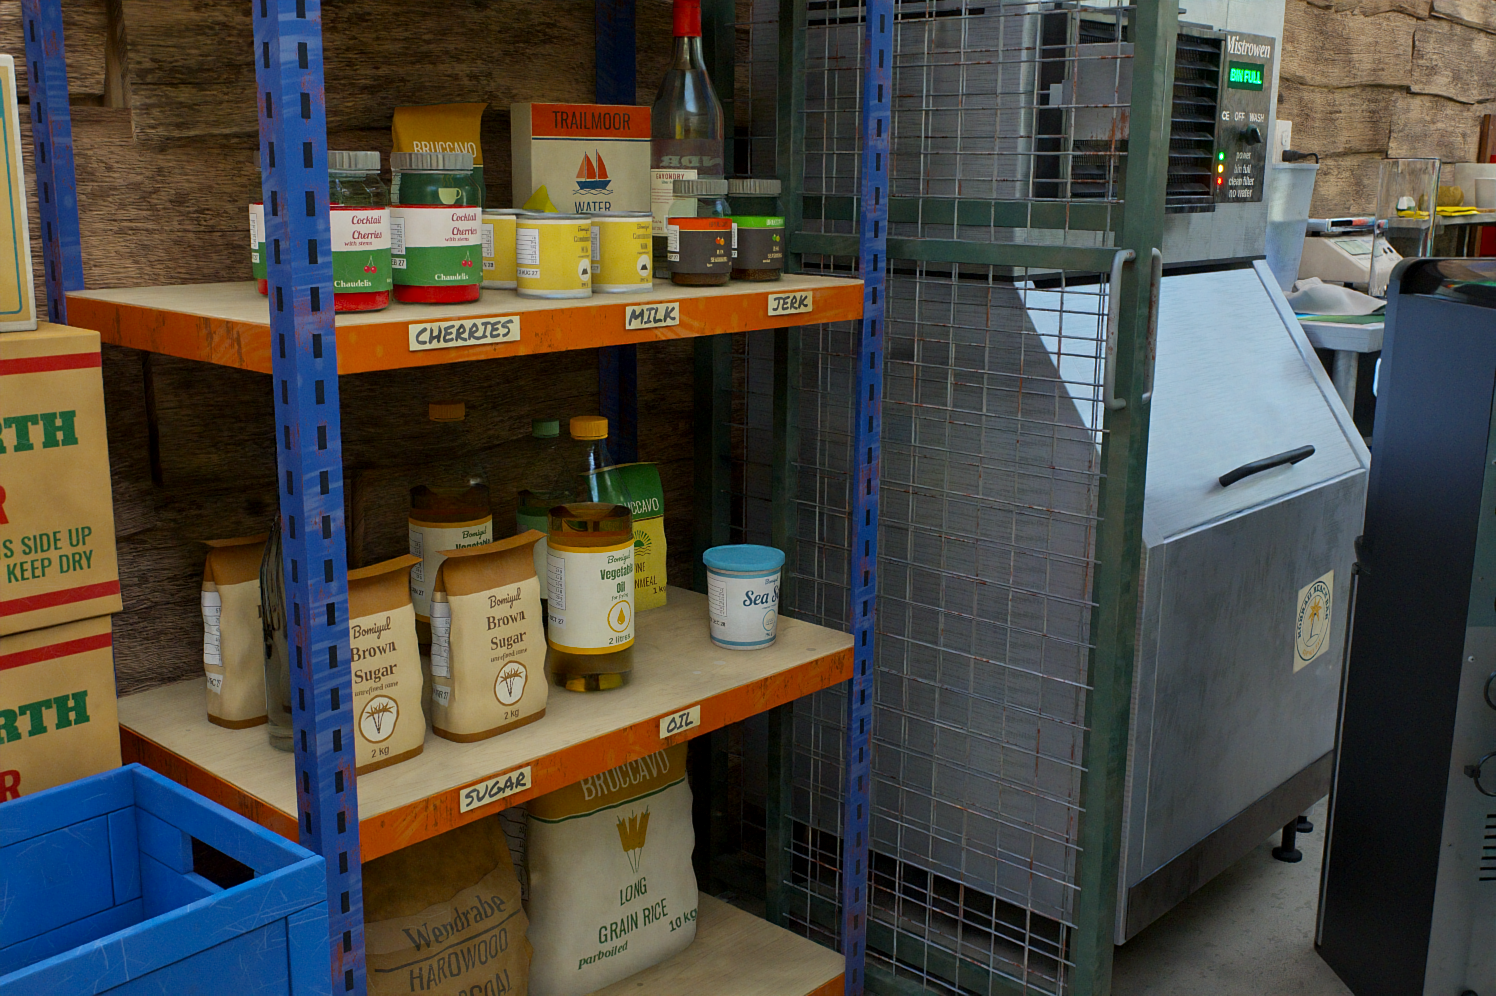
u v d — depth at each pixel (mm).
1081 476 1892
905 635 1926
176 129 1617
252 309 1368
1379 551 2015
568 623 1653
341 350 1261
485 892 1643
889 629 2138
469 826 1681
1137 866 1960
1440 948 1904
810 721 2055
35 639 1265
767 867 2142
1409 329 1935
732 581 1804
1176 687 1963
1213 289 2286
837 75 1963
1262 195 2397
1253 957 2193
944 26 1927
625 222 1559
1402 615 1958
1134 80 1588
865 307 1764
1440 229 3918
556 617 1662
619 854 1887
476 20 1880
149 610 1687
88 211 1563
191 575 1720
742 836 2530
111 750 1330
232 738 1534
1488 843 1877
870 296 1768
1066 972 2146
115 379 1618
